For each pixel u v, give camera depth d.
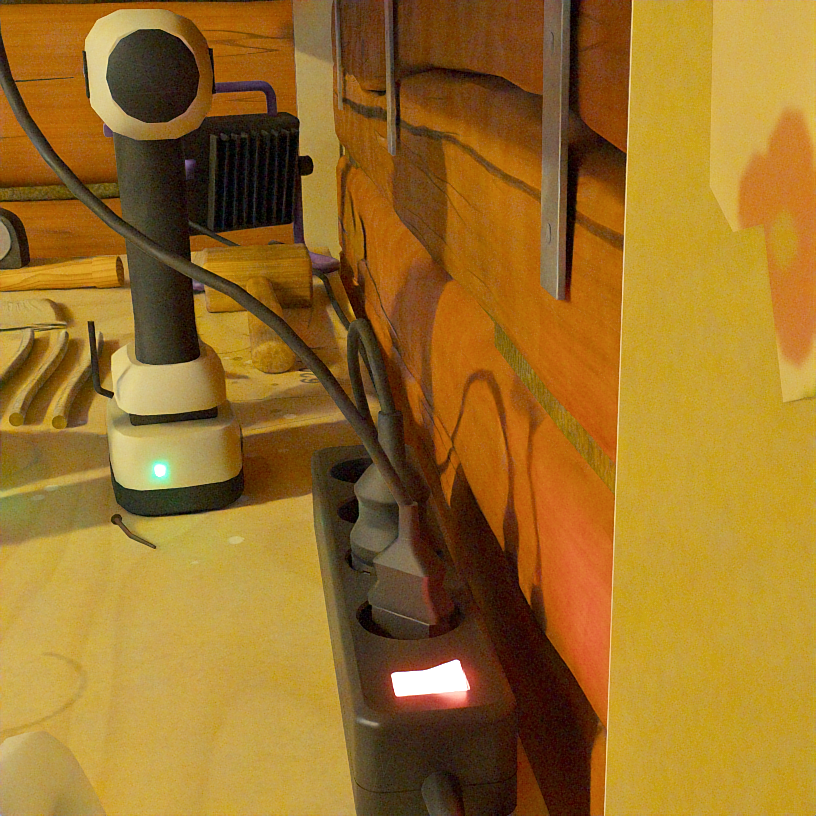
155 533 0.655
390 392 0.506
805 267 0.136
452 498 0.693
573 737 0.442
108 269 1.248
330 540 0.535
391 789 0.404
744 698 0.162
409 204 0.816
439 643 0.444
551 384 0.452
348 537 0.537
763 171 0.146
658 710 0.199
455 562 0.511
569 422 0.472
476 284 0.601
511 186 0.494
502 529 0.556
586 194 0.384
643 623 0.205
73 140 1.472
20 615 0.566
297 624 0.553
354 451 0.644
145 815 0.421
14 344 1.051
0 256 1.368
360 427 0.450
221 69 1.469
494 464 0.566
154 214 0.658
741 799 0.165
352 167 1.364
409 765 0.402
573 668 0.436
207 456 0.672
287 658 0.523
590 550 0.411
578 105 0.388
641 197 0.193
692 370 0.175
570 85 0.396
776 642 0.151
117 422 0.689
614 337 0.362
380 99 0.966
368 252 1.142
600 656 0.396
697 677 0.180
